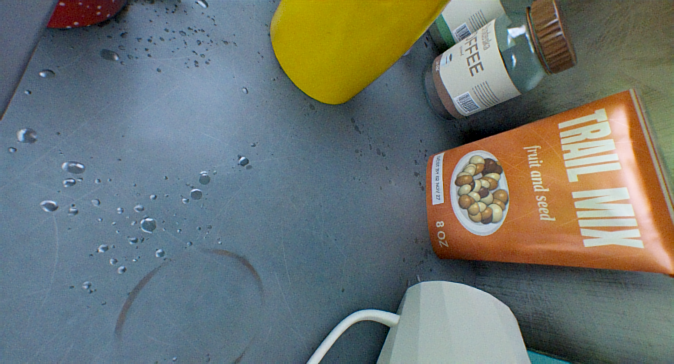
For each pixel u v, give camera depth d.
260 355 0.131
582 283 0.220
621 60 0.249
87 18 0.106
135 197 0.112
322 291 0.161
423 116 0.286
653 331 0.183
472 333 0.133
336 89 0.175
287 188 0.160
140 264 0.108
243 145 0.147
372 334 0.180
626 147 0.156
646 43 0.238
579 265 0.168
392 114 0.248
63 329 0.092
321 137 0.186
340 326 0.154
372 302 0.186
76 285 0.096
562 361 0.155
